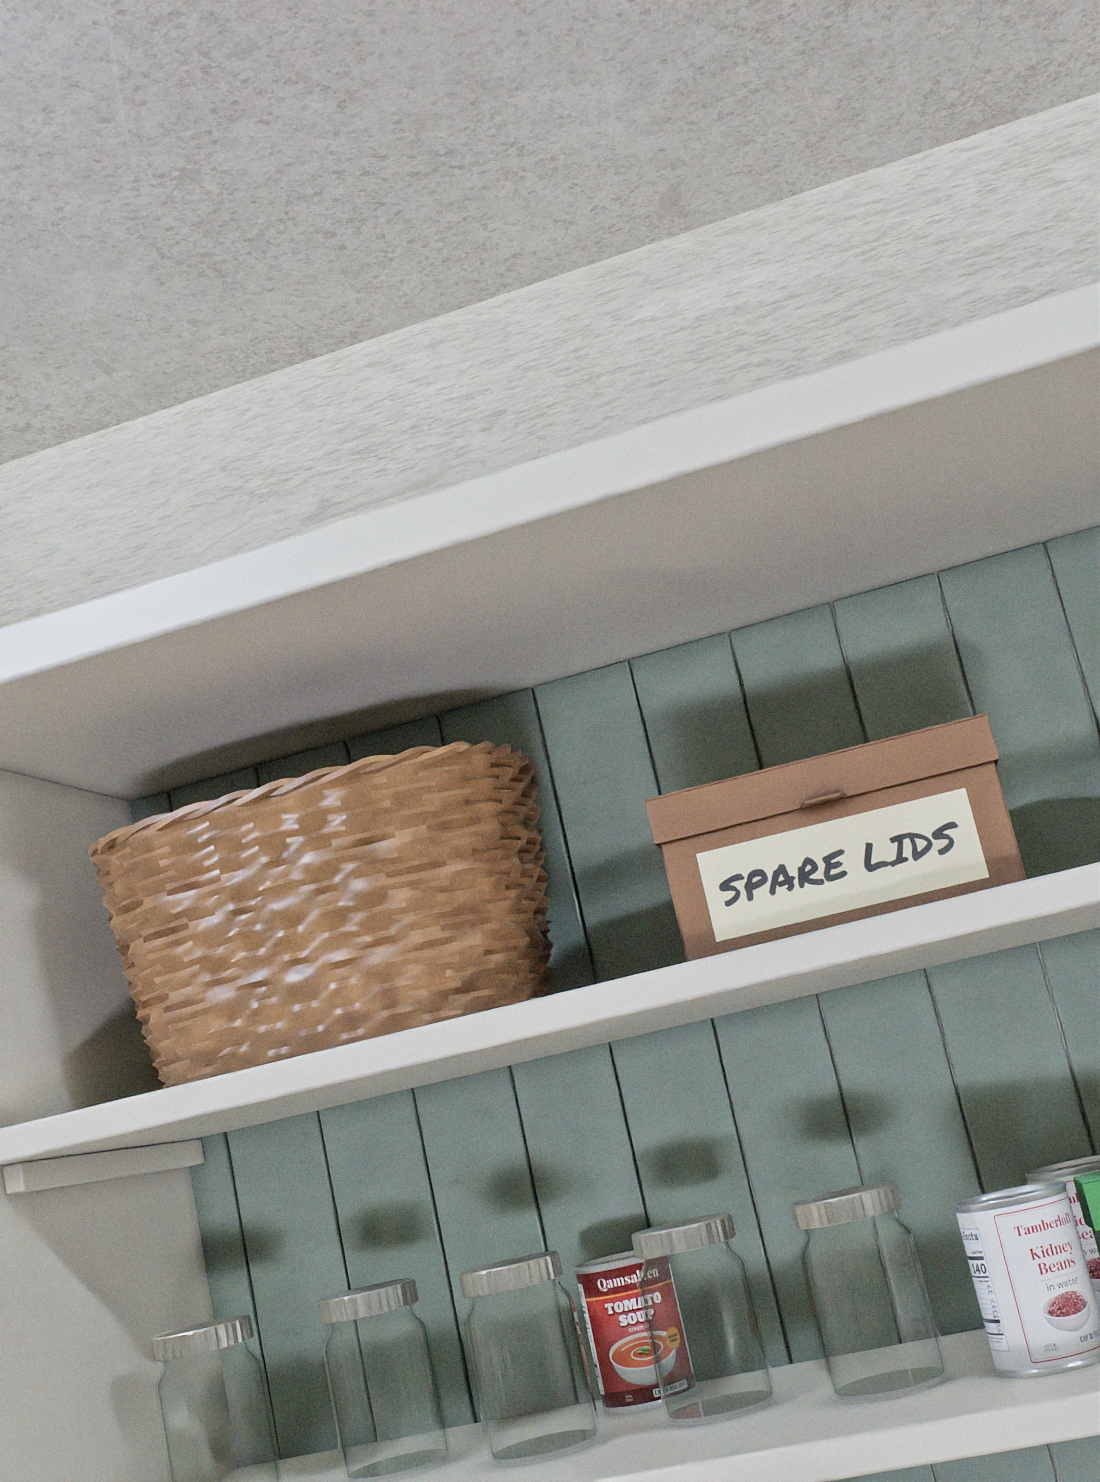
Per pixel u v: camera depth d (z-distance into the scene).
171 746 1.459
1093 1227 1.133
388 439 1.614
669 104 1.362
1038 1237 1.118
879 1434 1.051
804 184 1.529
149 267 1.429
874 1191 1.173
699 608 1.400
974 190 1.501
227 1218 1.521
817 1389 1.236
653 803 1.204
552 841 1.496
